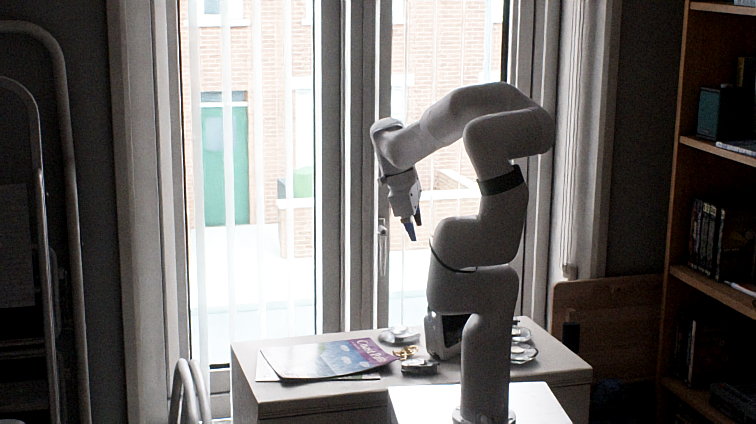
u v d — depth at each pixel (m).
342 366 2.485
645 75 2.891
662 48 2.886
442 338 2.521
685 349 2.946
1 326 2.501
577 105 2.991
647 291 3.020
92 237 2.595
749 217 2.729
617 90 2.879
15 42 2.442
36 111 2.290
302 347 2.596
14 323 2.507
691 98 2.800
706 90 2.726
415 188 2.380
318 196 2.852
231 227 2.826
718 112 2.690
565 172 3.088
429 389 2.275
